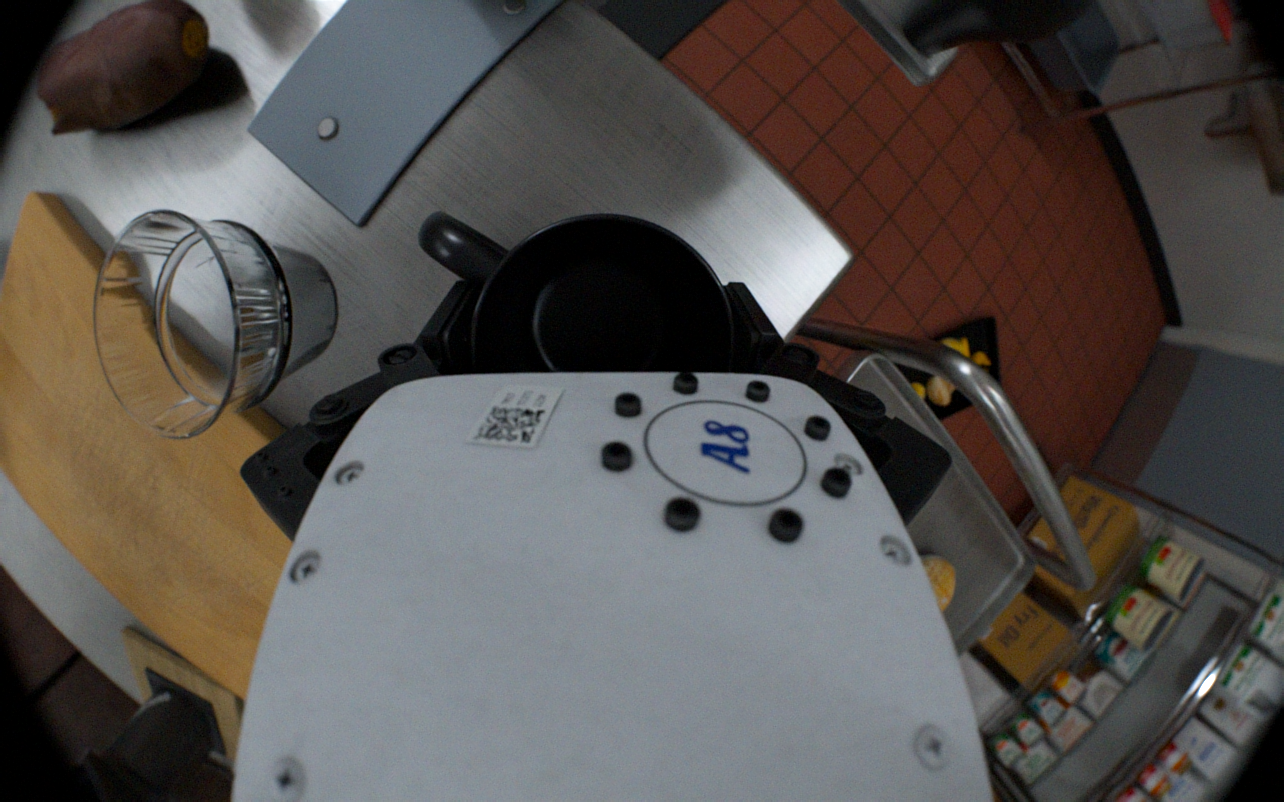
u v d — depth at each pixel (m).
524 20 0.181
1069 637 1.059
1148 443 1.368
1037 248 1.278
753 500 0.062
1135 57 0.832
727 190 0.222
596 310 0.221
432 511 0.056
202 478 0.190
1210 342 1.244
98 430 0.169
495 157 0.201
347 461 0.065
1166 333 1.489
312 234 0.194
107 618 0.215
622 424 0.075
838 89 1.065
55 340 0.150
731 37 0.995
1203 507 1.018
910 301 1.243
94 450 0.171
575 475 0.063
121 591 0.193
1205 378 1.218
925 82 0.109
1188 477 1.130
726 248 0.229
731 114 1.049
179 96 0.155
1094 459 1.587
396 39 0.172
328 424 0.090
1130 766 0.744
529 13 0.180
